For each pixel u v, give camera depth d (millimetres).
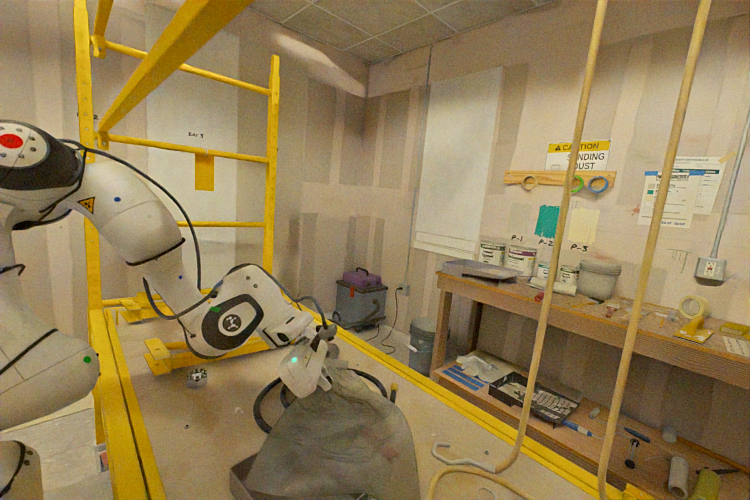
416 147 2966
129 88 596
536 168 2214
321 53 2991
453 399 907
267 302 663
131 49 1221
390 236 3255
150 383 855
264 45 2649
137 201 569
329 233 3408
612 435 563
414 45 2871
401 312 3191
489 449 734
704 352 1225
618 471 1467
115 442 657
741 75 1528
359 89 3339
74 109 1985
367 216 3496
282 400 815
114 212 550
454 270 2022
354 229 3626
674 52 1692
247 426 735
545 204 2182
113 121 947
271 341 663
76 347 495
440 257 2825
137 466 607
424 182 2913
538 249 2228
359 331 3125
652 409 1820
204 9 279
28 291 1992
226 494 571
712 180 1611
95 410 1340
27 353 446
